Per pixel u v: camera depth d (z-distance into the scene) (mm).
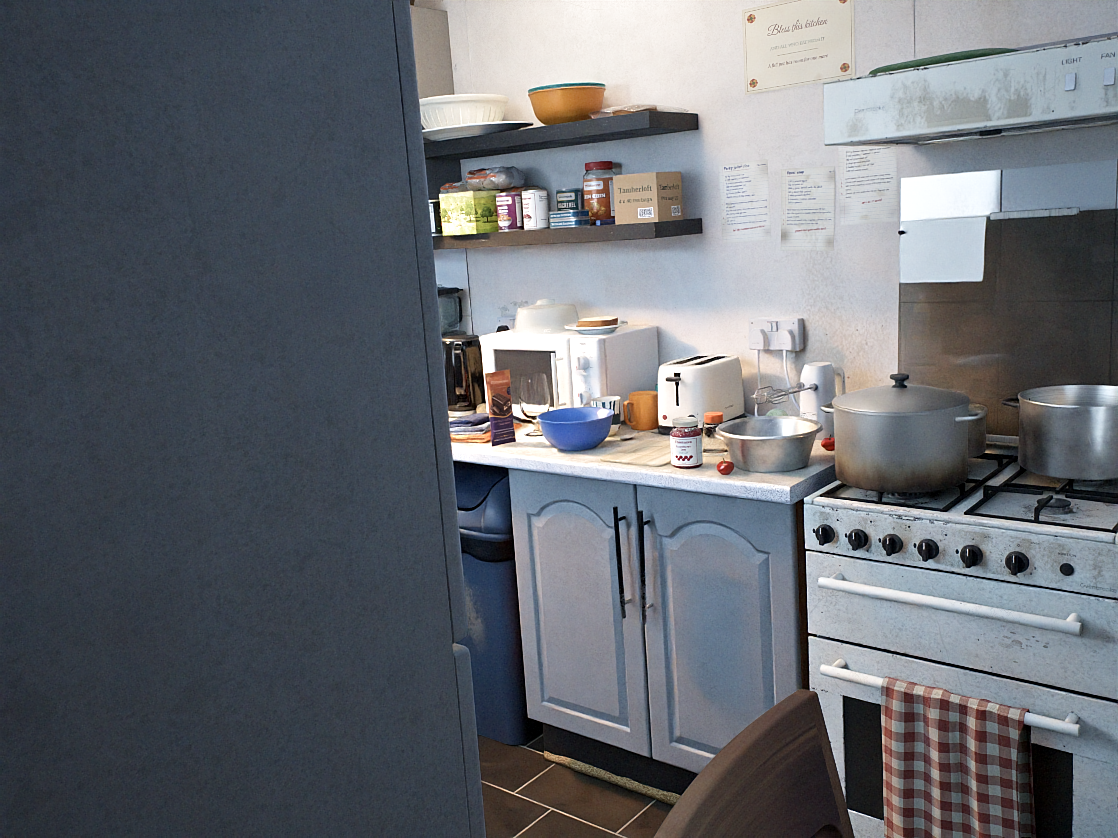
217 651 498
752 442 2267
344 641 558
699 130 2825
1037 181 2325
